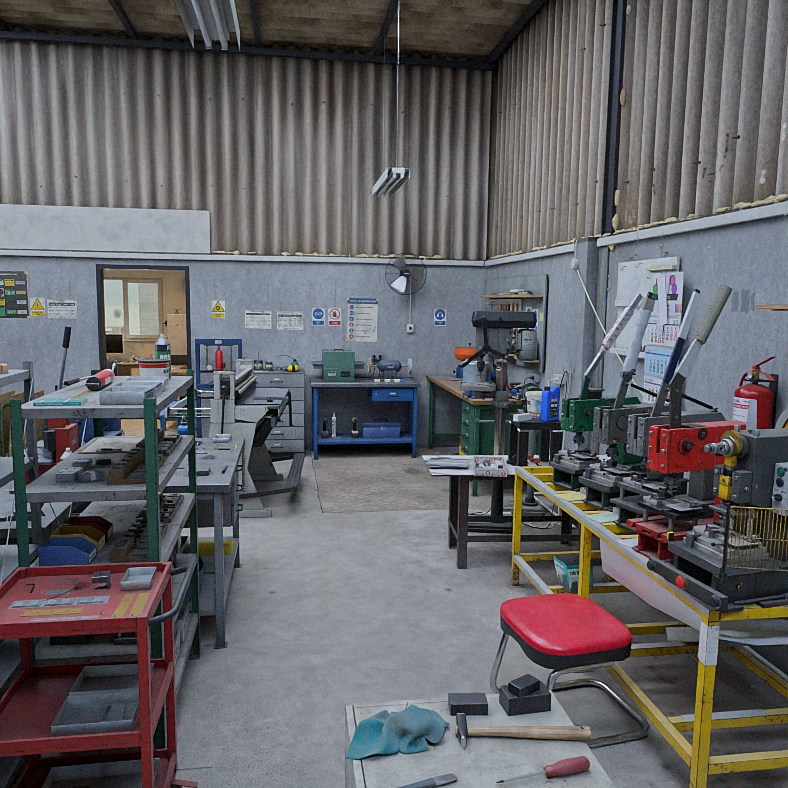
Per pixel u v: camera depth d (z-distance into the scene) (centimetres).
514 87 753.5
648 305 350.3
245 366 670.9
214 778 261.5
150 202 784.9
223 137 786.6
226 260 798.7
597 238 534.7
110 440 320.3
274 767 268.1
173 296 1141.7
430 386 843.5
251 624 385.7
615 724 298.8
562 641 274.1
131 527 271.9
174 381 311.7
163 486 253.8
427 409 855.8
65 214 767.8
